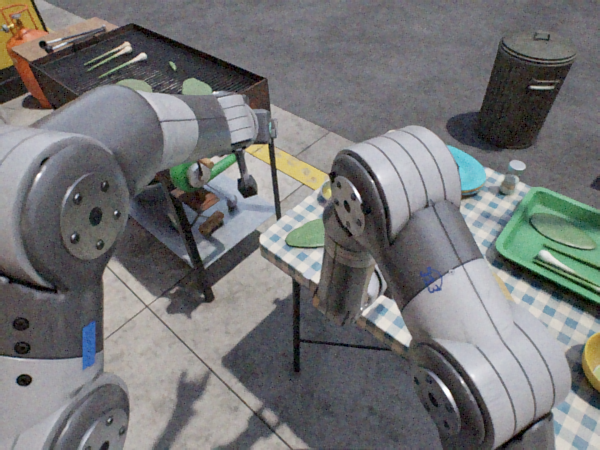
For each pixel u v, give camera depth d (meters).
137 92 0.295
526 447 0.286
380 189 0.297
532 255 0.942
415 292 0.304
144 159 0.282
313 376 1.565
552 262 0.906
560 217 1.013
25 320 0.223
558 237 0.965
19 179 0.196
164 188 1.318
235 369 1.595
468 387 0.277
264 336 1.686
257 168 2.425
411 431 1.417
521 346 0.283
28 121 2.888
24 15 2.854
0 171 0.199
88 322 0.252
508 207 1.054
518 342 0.285
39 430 0.238
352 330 1.690
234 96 0.460
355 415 1.462
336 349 1.636
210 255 1.705
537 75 2.112
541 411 0.283
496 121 2.401
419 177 0.303
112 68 1.563
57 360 0.239
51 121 0.246
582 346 0.791
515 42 2.155
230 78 1.477
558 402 0.292
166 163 0.328
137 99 0.289
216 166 1.260
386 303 0.875
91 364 0.261
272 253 0.984
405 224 0.308
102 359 0.277
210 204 1.272
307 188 2.289
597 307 0.847
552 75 2.106
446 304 0.293
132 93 0.290
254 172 2.401
